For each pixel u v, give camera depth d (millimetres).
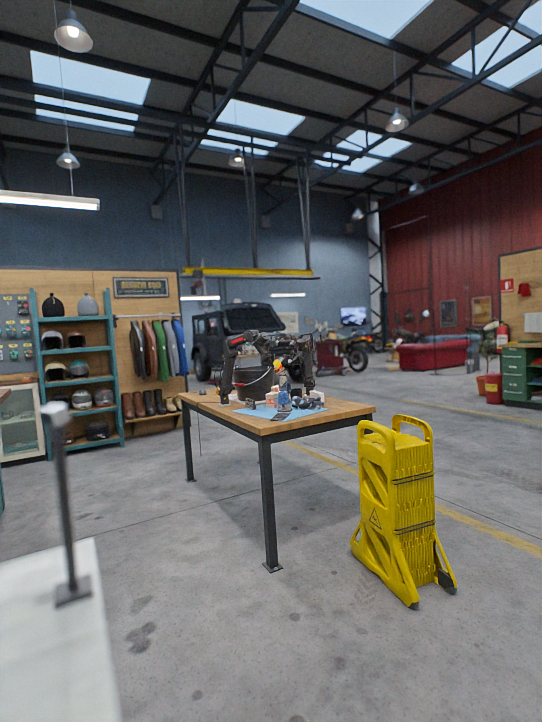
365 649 1541
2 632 590
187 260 7963
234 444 4479
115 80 8380
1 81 6205
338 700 1338
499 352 5802
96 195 11893
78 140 10654
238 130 8158
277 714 1303
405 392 7080
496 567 1992
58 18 6617
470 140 12159
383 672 1434
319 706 1321
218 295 13887
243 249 14286
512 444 3866
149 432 5219
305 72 8232
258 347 2412
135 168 12402
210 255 13692
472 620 1653
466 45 7906
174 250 13085
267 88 8896
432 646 1535
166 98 9028
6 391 2940
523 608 1703
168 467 3835
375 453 1885
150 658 1563
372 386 7996
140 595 1951
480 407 5533
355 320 16813
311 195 15618
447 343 9926
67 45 5180
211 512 2809
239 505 2893
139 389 5137
